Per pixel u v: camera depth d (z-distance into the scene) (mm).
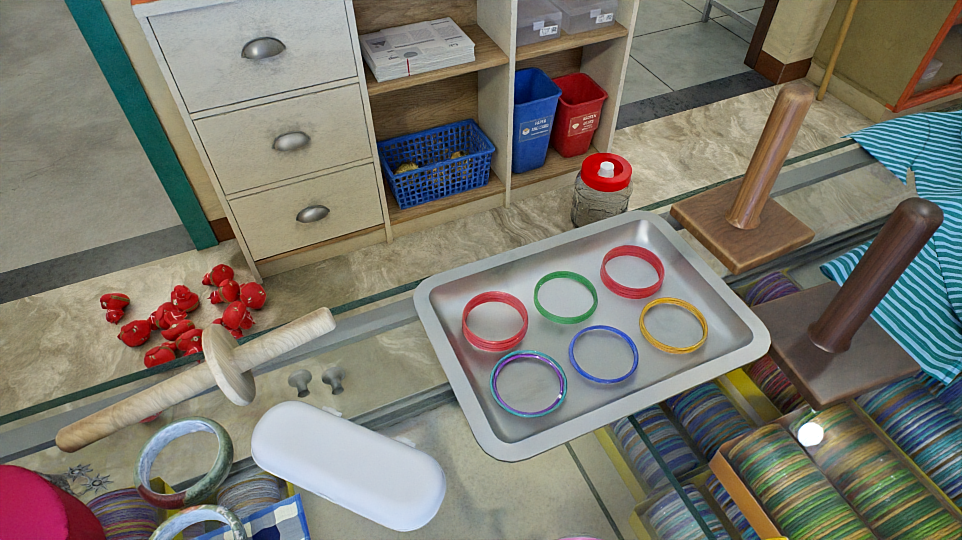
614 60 1902
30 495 411
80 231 2056
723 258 618
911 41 2201
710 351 549
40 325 1781
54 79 2748
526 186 2102
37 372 1669
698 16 3105
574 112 1971
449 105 1993
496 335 564
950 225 649
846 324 506
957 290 584
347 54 1475
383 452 446
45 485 417
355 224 1871
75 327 1774
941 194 682
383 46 1631
